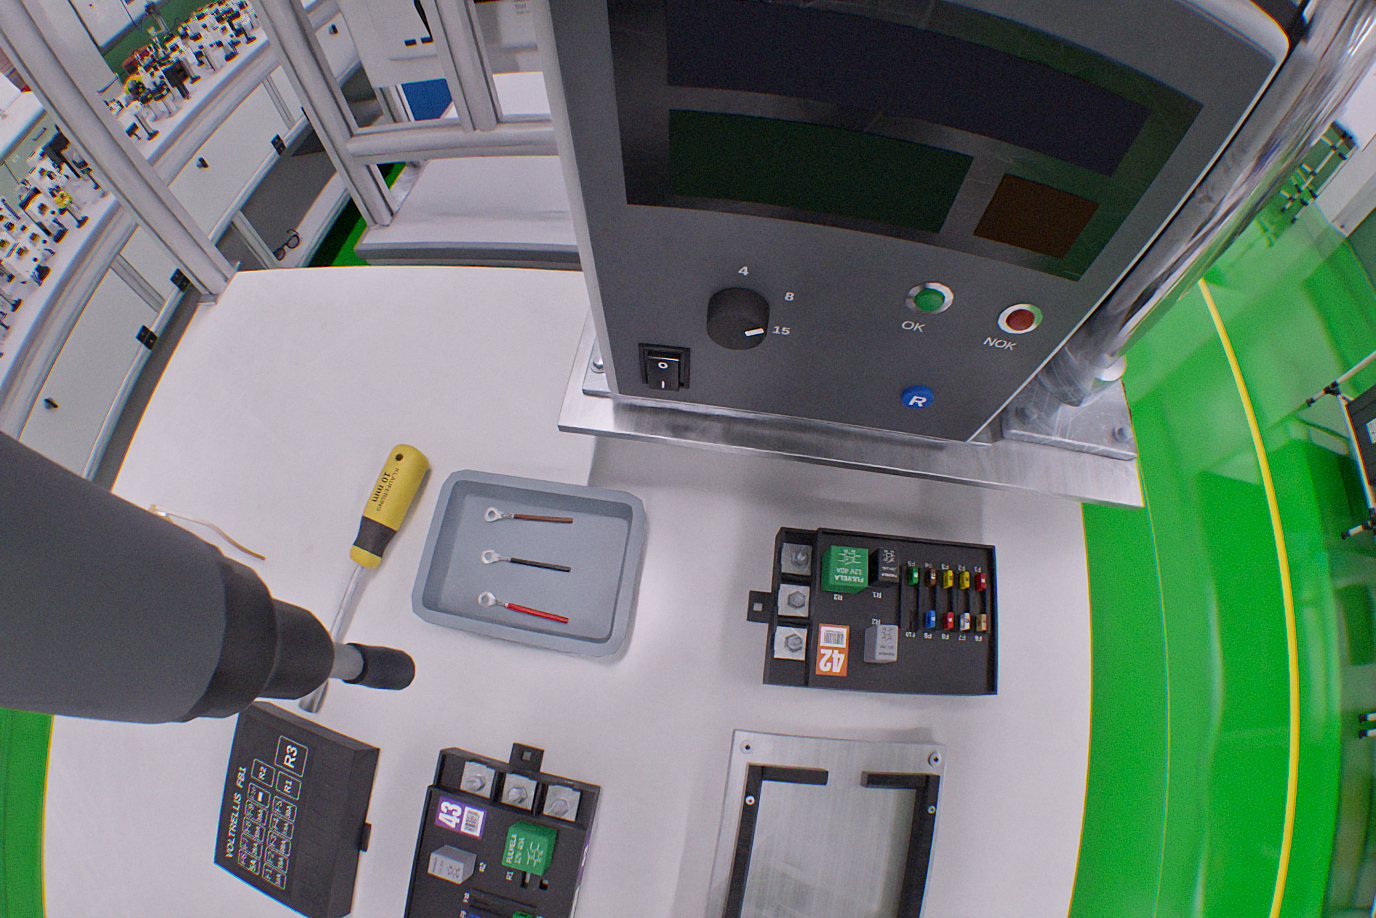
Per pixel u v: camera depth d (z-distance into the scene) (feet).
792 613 1.213
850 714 1.179
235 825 0.955
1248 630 4.063
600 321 0.908
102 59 8.868
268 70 3.994
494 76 2.954
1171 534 4.566
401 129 1.925
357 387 1.558
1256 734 3.593
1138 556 4.500
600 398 1.173
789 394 0.995
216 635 0.276
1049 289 0.622
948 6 0.339
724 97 0.481
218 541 1.369
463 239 2.320
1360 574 4.090
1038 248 0.561
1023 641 1.220
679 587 1.309
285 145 4.655
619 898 1.027
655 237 0.689
